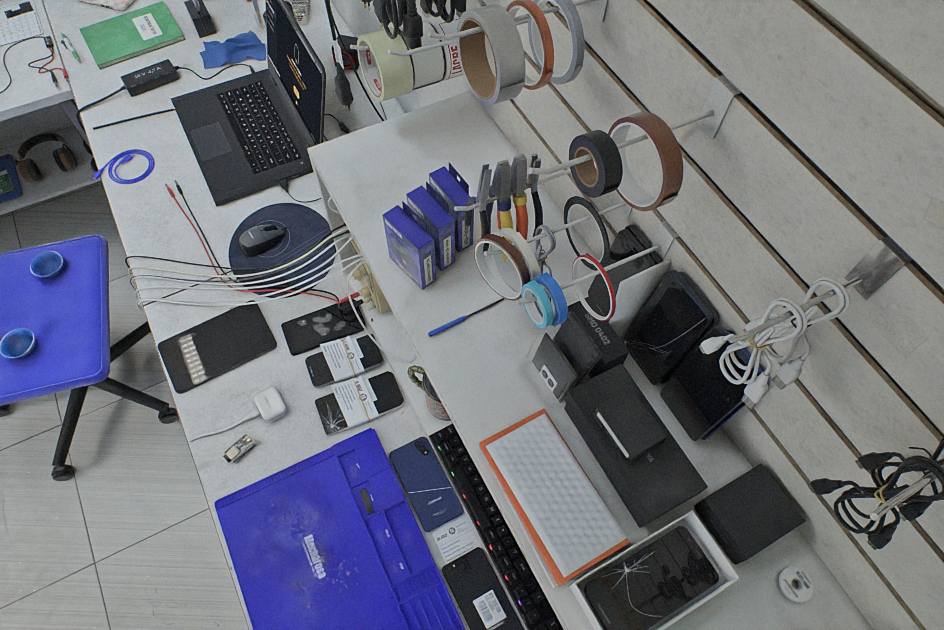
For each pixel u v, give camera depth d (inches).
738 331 27.85
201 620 67.89
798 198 21.81
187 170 58.72
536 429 30.88
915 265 19.46
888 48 16.98
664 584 28.25
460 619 40.69
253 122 60.76
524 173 30.17
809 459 27.05
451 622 40.67
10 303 65.32
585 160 21.97
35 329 63.71
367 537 43.31
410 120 42.33
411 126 42.07
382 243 37.53
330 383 48.56
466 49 27.52
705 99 23.87
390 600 41.45
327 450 46.10
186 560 70.74
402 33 33.63
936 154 16.98
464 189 34.40
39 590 69.07
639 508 28.65
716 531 29.15
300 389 48.53
